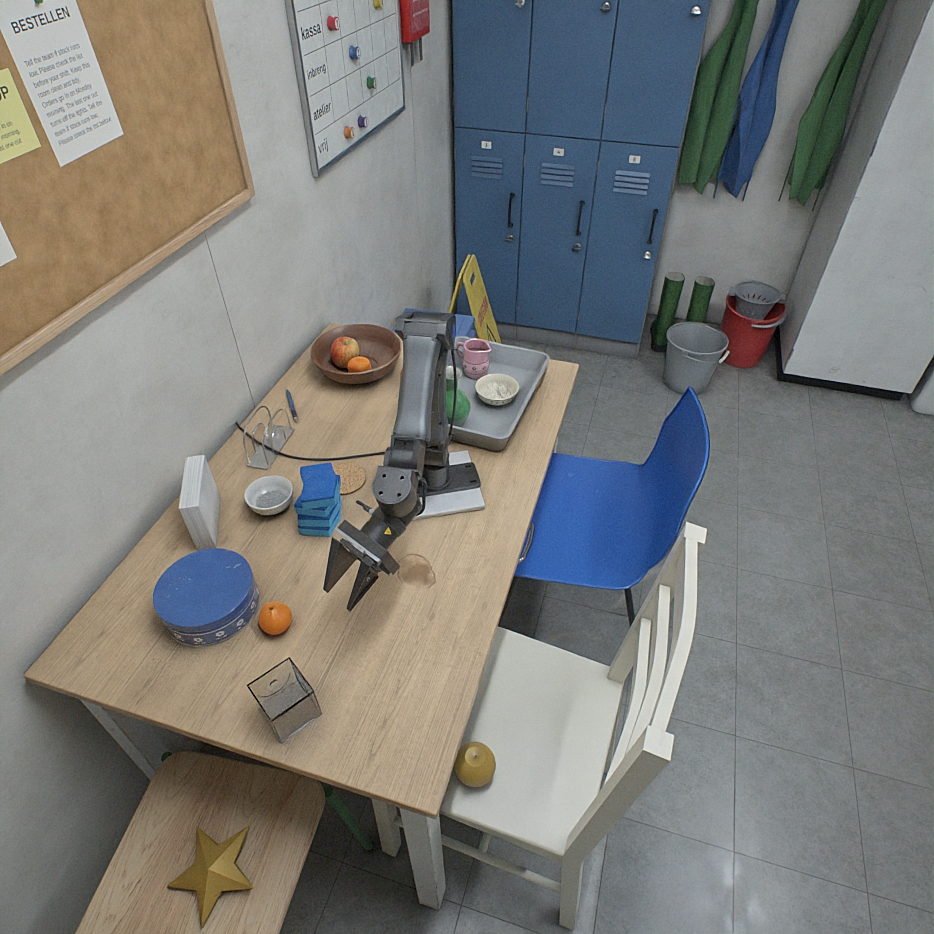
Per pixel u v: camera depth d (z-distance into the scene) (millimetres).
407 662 1122
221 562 1198
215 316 1436
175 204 1228
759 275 3082
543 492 1816
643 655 1168
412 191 2384
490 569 1266
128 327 1198
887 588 2125
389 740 1023
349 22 1697
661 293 2986
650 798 1658
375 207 2110
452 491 1399
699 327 2878
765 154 2741
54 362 1059
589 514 1765
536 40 2323
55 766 1243
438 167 2594
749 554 2230
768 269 3052
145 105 1111
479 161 2669
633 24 2207
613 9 2195
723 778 1692
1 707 1095
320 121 1660
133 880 1132
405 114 2186
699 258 3113
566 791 1238
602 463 1875
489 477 1451
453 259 3036
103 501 1226
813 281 2657
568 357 3099
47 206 974
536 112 2482
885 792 1664
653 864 1549
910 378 2707
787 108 2610
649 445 2640
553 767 1271
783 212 2870
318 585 1240
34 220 958
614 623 2034
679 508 1505
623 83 2332
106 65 1021
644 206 2594
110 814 1432
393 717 1050
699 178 2784
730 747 1751
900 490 2449
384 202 2169
